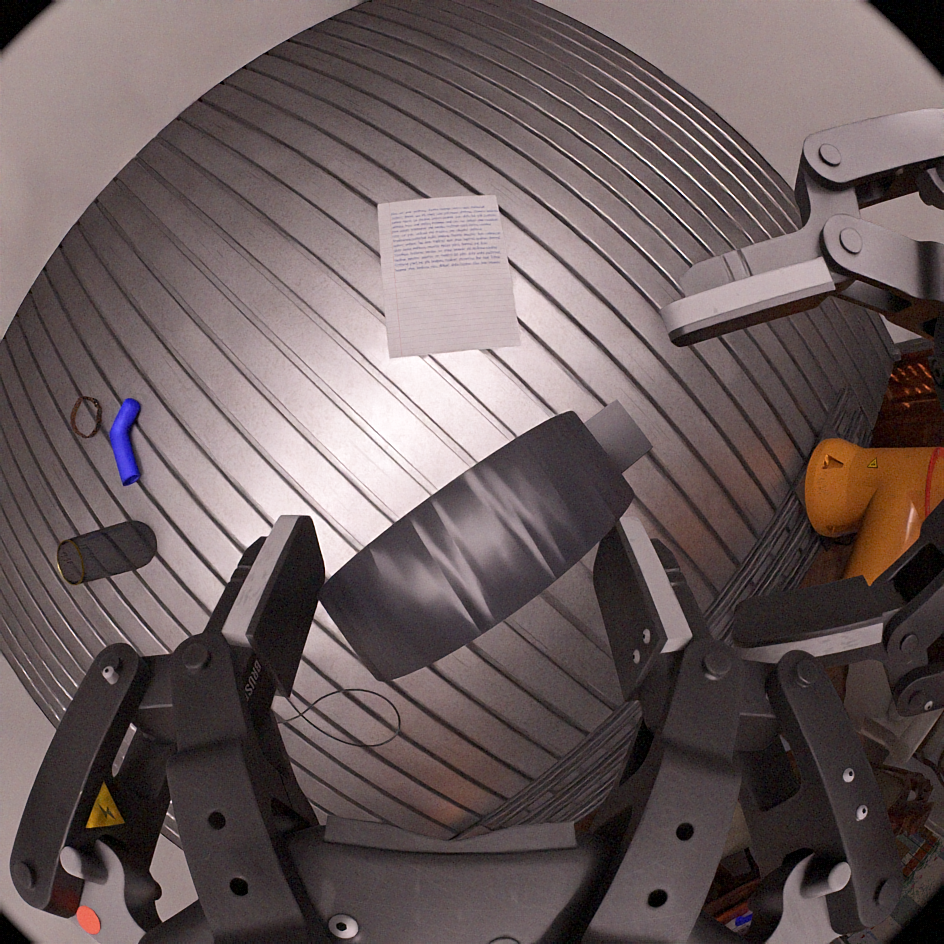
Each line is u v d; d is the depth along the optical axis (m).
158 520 0.439
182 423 0.449
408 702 0.466
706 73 0.393
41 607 0.425
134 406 0.413
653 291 0.466
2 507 0.419
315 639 0.457
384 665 0.082
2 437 0.409
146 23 0.178
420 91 0.438
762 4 0.167
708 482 0.479
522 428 0.462
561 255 0.458
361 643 0.085
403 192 0.443
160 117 0.381
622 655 0.079
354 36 0.421
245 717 0.050
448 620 0.072
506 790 0.479
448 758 0.472
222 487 0.444
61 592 0.429
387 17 0.421
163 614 0.443
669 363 0.471
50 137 0.221
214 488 0.443
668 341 0.470
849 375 0.495
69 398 0.421
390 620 0.077
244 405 0.442
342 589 0.081
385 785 0.469
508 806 0.466
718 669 0.053
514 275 0.456
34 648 0.426
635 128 0.457
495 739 0.475
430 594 0.073
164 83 0.321
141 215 0.417
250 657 0.064
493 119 0.445
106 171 0.381
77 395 0.422
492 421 0.472
